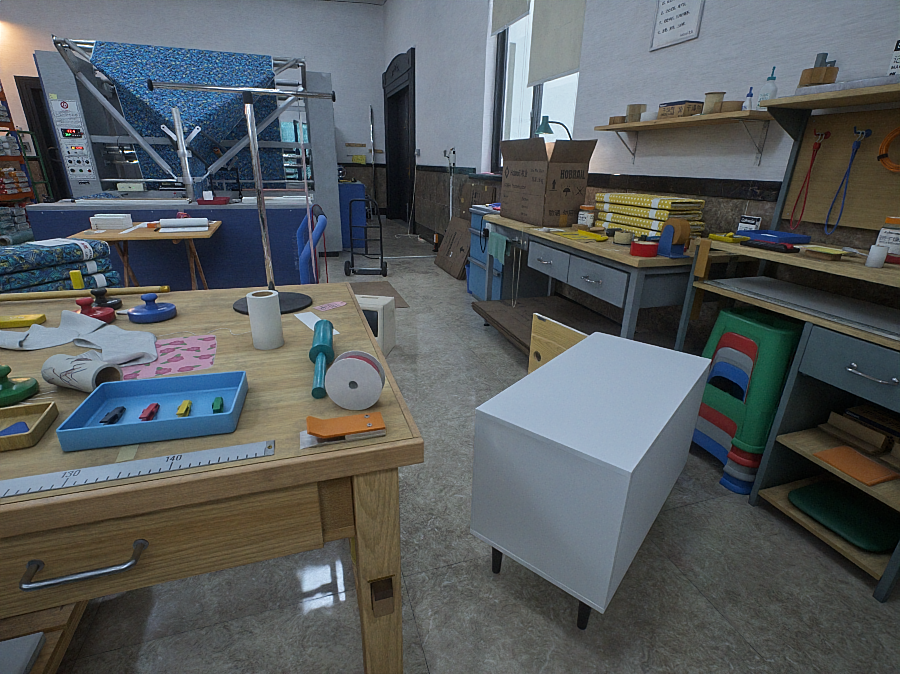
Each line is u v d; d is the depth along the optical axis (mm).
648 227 2194
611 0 2687
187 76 4132
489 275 3258
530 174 2633
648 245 1775
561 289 3469
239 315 1022
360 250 6158
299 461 534
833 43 1632
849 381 1302
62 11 7106
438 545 1442
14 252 1815
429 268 5204
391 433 592
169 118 3812
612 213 2441
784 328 1653
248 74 4334
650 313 2597
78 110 4451
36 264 1861
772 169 1881
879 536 1377
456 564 1375
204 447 554
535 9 3547
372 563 648
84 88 4554
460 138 5260
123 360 757
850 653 1147
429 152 6481
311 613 1217
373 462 565
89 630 1160
